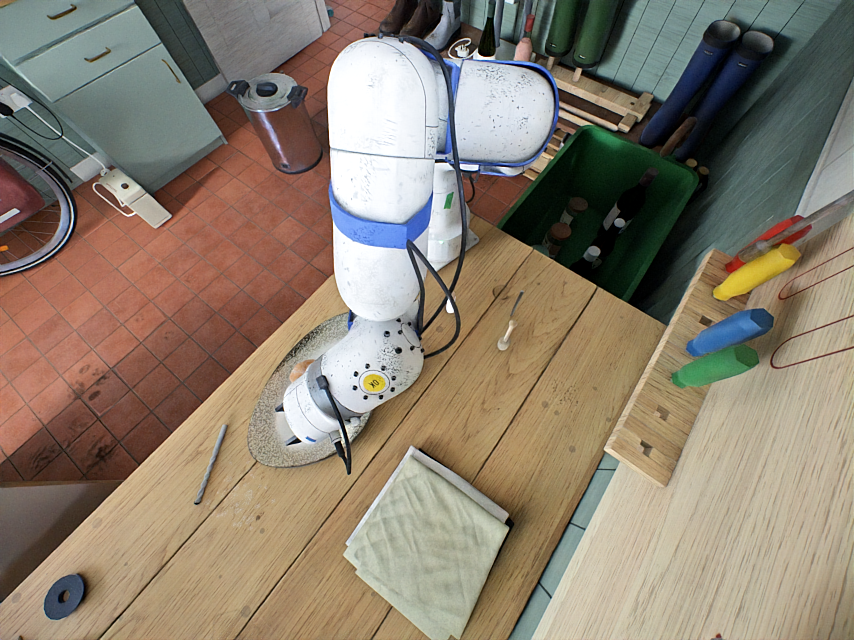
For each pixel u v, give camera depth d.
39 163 1.561
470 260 0.709
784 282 0.380
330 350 0.344
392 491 0.532
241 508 0.531
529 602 0.481
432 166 0.256
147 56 1.594
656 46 1.433
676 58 1.422
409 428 0.576
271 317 1.647
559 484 0.540
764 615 0.194
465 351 0.630
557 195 1.299
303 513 0.527
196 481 0.547
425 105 0.224
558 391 0.599
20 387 1.521
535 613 0.447
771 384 0.301
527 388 0.602
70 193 1.707
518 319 0.655
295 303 1.676
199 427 0.580
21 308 1.680
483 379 0.609
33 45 1.316
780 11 1.164
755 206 0.644
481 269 0.700
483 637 0.466
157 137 1.800
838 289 0.299
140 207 1.731
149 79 1.645
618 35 1.483
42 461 1.397
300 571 0.498
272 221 1.880
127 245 1.825
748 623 0.199
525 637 0.433
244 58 2.215
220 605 0.483
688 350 0.395
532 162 0.332
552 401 0.592
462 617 0.463
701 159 1.642
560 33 1.451
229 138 2.146
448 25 1.698
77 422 1.458
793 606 0.184
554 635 0.358
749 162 0.879
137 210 1.728
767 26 1.207
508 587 0.488
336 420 0.339
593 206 1.309
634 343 0.633
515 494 0.535
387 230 0.242
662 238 0.929
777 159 0.698
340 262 0.270
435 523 0.509
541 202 1.160
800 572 0.191
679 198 1.022
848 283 0.293
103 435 1.436
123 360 1.569
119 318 1.653
